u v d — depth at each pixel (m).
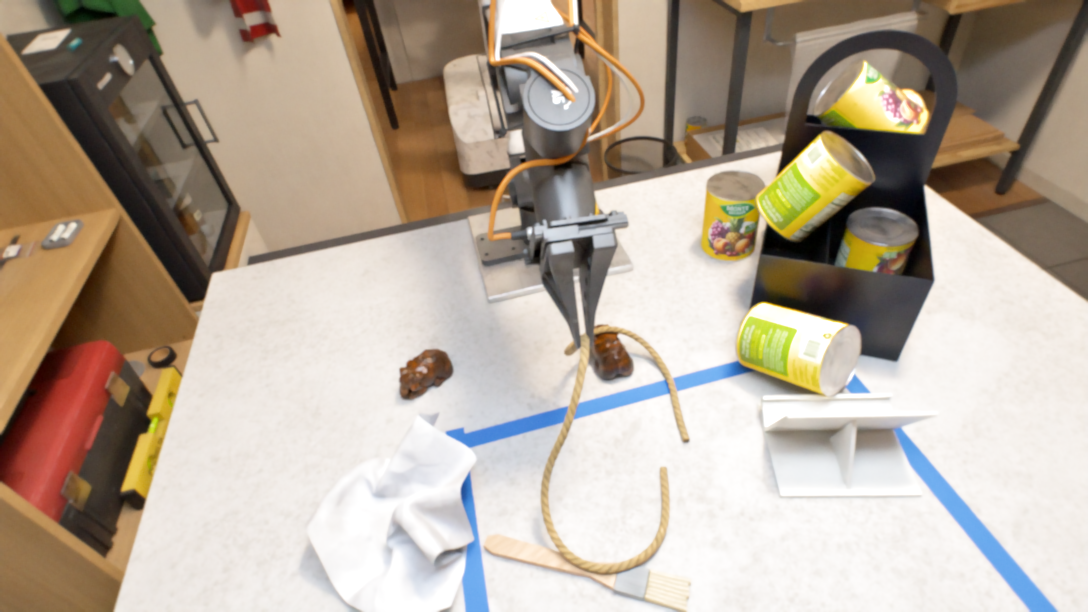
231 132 1.926
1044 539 0.524
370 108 1.973
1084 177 2.039
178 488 0.643
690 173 1.015
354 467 0.601
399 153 2.890
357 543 0.559
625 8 1.965
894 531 0.541
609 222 0.502
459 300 0.828
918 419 0.547
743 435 0.629
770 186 0.692
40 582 0.851
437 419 0.680
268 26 1.728
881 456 0.593
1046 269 1.913
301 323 0.822
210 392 0.742
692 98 2.236
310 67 1.856
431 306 0.824
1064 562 0.509
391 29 3.335
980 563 0.515
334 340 0.791
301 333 0.807
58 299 0.917
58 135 1.009
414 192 2.610
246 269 0.926
